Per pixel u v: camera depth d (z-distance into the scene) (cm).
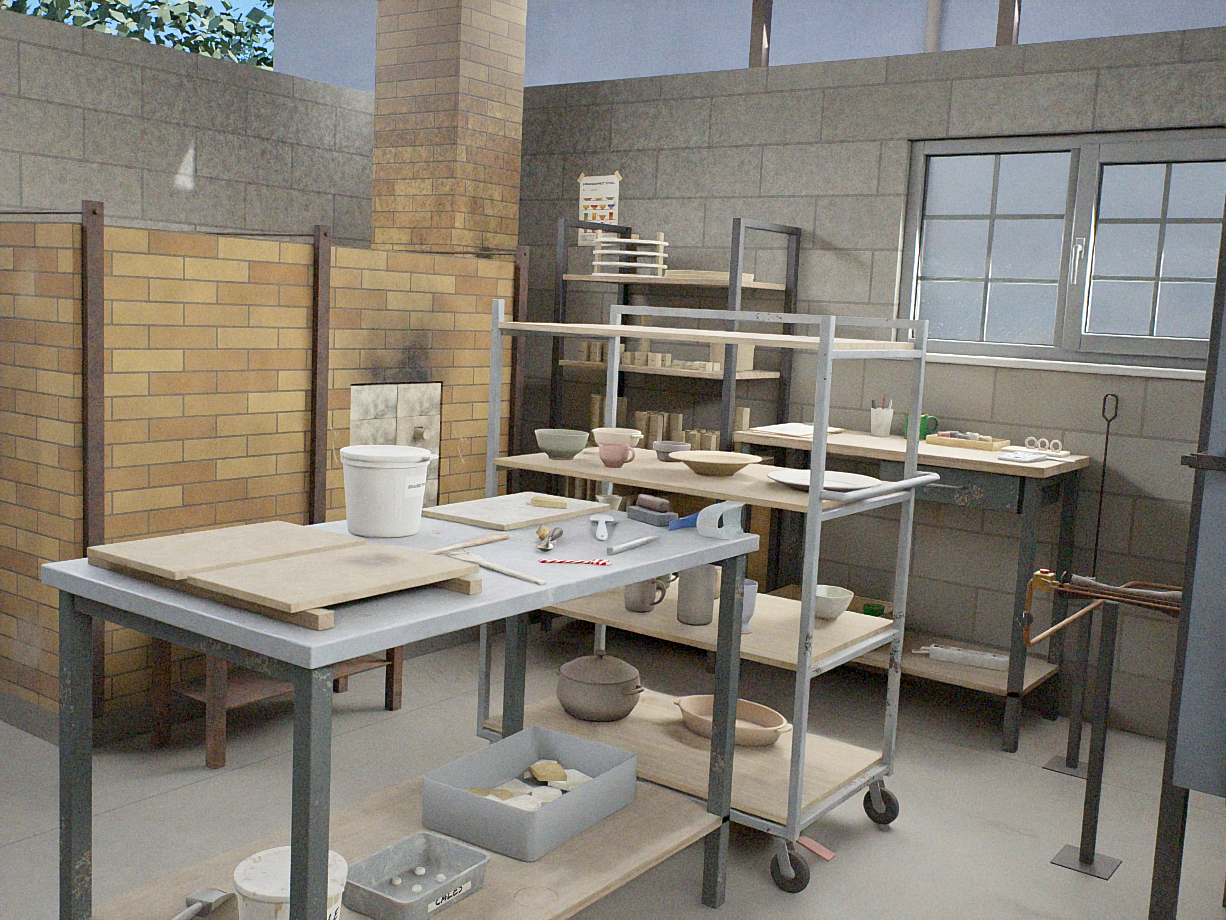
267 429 392.2
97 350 339.2
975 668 410.4
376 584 190.6
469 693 420.1
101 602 200.5
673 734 336.8
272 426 393.7
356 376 419.9
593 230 532.9
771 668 467.2
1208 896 297.3
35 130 461.1
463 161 506.6
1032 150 424.1
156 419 359.7
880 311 457.0
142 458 357.4
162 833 302.8
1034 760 383.1
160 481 363.1
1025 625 314.3
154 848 294.6
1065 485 414.1
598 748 286.9
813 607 278.5
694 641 296.6
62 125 469.2
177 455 366.7
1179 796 275.1
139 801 320.7
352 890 224.7
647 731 338.2
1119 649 414.8
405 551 216.0
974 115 431.3
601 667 344.8
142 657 364.9
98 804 317.8
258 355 386.3
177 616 188.0
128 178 493.3
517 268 478.6
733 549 262.1
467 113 505.4
